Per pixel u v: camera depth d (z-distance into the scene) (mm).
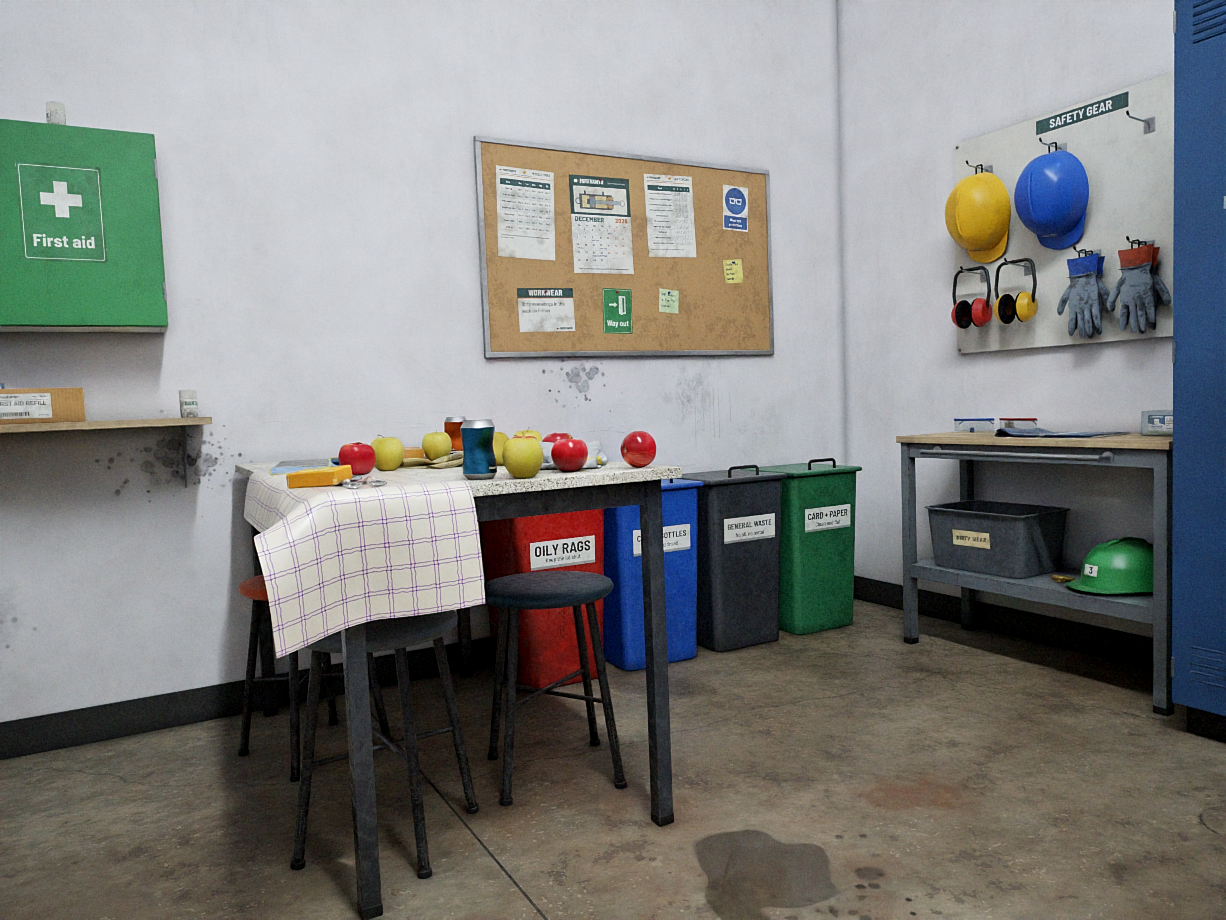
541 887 1591
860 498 3663
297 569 1367
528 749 2233
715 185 3318
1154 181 2529
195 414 2286
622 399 3177
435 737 2341
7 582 2298
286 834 1832
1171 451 2243
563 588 1968
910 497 2988
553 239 3001
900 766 2043
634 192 3149
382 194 2730
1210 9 1980
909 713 2376
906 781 1963
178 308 2467
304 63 2603
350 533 1431
